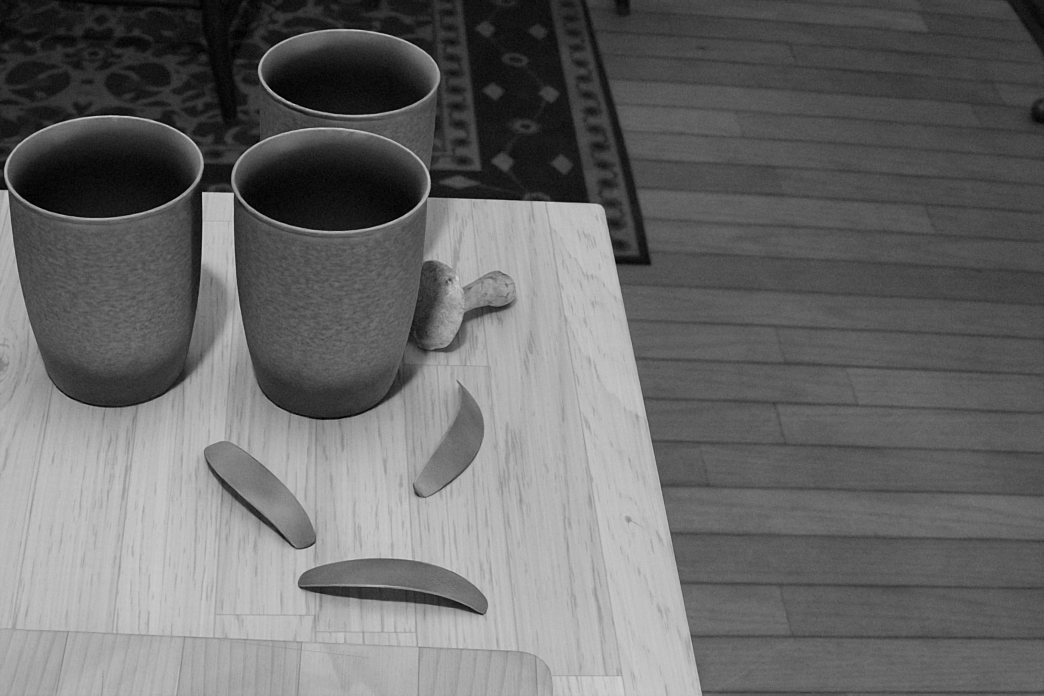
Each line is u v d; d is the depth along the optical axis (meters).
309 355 0.732
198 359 0.787
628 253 2.502
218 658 0.639
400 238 0.706
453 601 0.699
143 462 0.736
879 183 2.726
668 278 2.479
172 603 0.683
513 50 2.886
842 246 2.587
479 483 0.748
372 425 0.767
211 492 0.728
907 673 1.997
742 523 2.141
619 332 0.832
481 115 2.727
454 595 0.691
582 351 0.819
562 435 0.776
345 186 0.757
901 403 2.340
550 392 0.795
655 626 0.701
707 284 2.480
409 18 2.929
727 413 2.283
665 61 2.925
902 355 2.415
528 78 2.824
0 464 0.727
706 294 2.462
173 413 0.760
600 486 0.755
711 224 2.588
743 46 2.995
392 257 0.709
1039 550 2.167
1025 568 2.141
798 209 2.645
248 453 0.747
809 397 2.326
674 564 0.729
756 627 2.022
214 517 0.718
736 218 2.607
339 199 0.762
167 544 0.704
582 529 0.735
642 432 0.783
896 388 2.361
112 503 0.717
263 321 0.728
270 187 0.743
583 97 2.799
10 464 0.727
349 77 0.817
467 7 2.978
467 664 0.650
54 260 0.695
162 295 0.718
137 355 0.734
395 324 0.738
